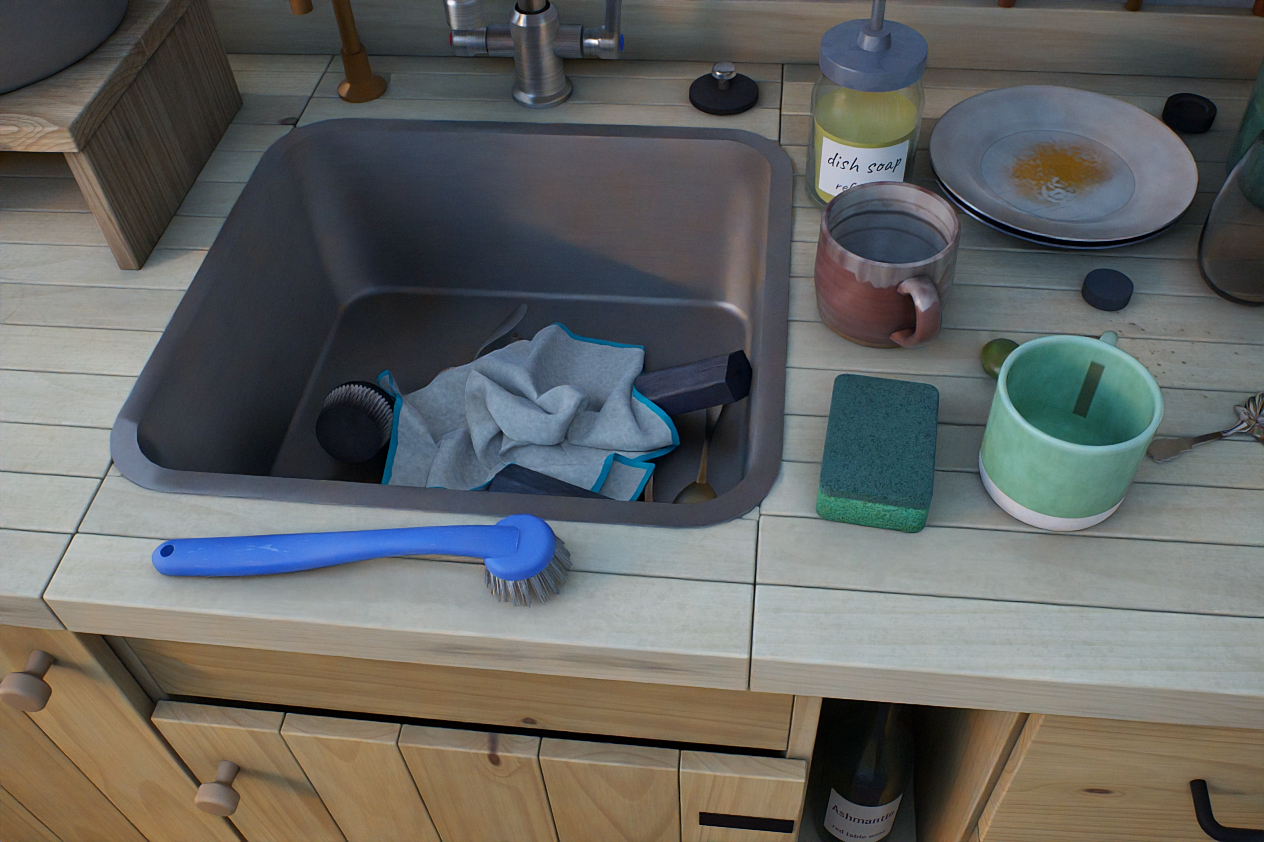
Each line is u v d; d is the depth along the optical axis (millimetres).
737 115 957
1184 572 638
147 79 847
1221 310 777
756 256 982
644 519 678
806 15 969
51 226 900
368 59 1045
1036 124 905
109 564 675
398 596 651
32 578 670
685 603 640
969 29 961
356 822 935
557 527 679
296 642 664
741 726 764
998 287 802
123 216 828
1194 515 664
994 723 770
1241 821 748
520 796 851
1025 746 705
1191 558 644
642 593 645
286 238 957
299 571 666
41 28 769
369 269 1074
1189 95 921
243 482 710
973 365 752
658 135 939
